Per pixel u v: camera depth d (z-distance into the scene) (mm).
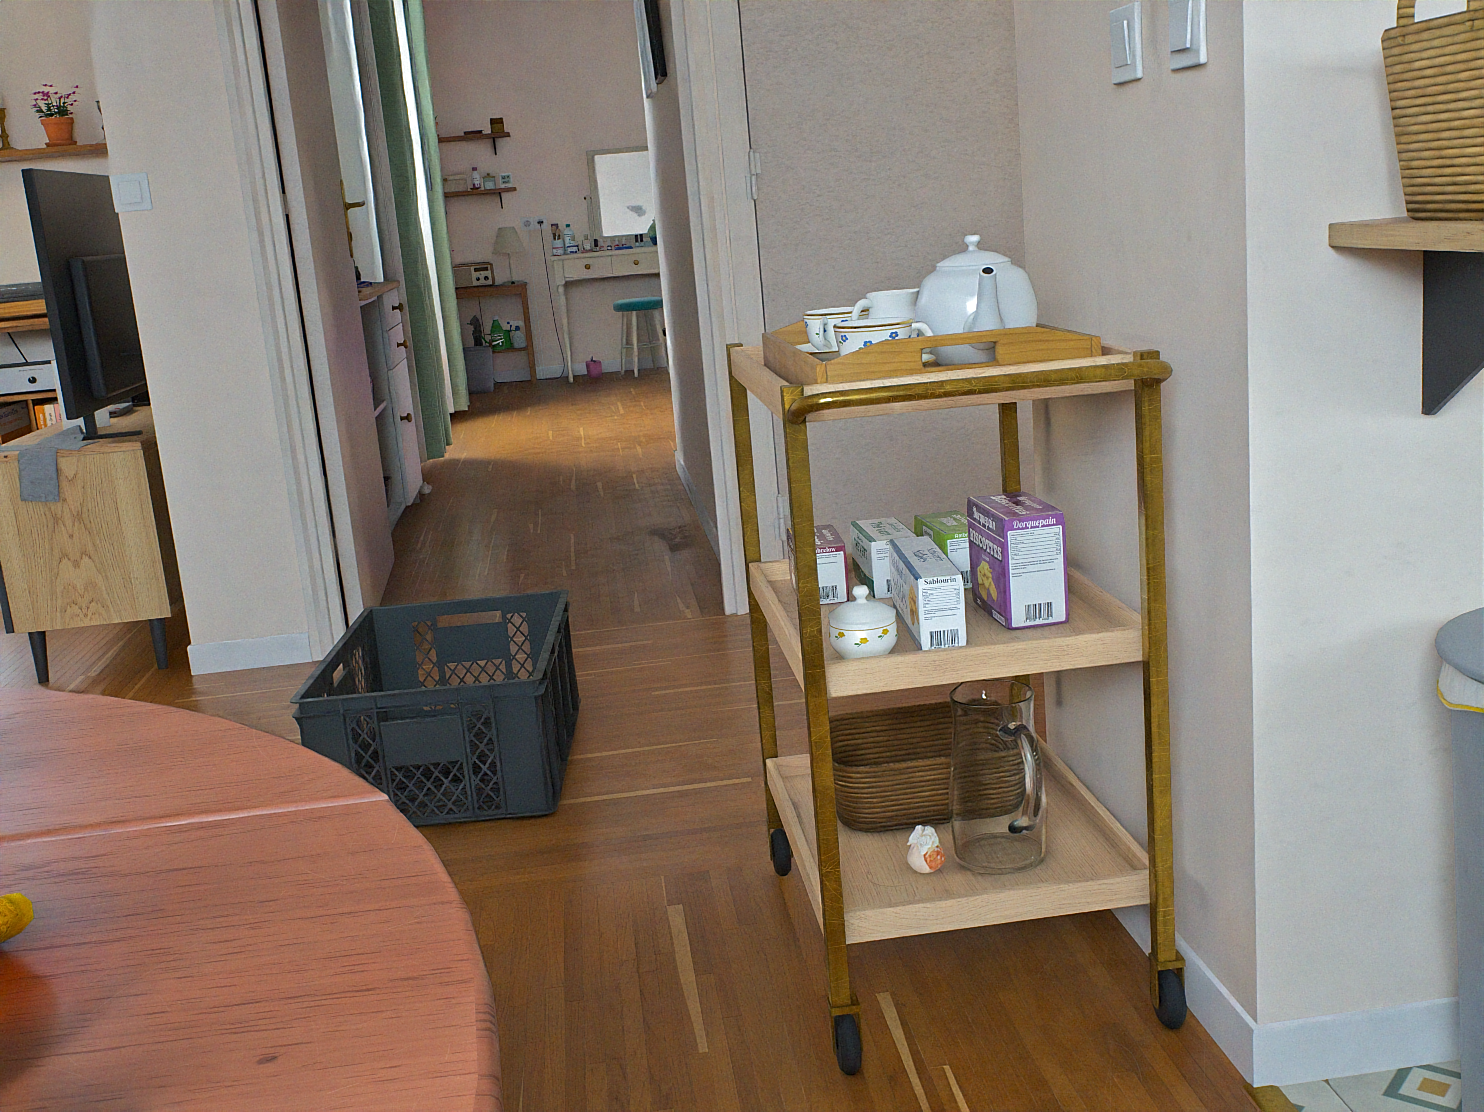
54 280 3452
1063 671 2193
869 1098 1683
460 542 4835
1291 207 1454
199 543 3541
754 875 2264
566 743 2866
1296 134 1440
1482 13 1199
